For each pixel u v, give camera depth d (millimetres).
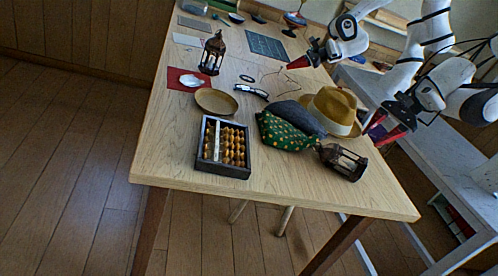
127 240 1335
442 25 1403
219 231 1532
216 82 1124
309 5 2019
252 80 1233
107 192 1485
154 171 697
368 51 2276
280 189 796
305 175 878
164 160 734
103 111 1921
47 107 1787
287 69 1350
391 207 901
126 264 1256
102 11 1900
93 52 2056
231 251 1468
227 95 1036
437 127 1511
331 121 1108
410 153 1272
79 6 1868
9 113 1654
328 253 1140
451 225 2178
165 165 723
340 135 1129
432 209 2340
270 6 1990
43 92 1869
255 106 1085
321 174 908
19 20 1883
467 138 2561
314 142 938
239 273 1395
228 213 1639
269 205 1787
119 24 1960
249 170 762
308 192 825
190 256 1378
